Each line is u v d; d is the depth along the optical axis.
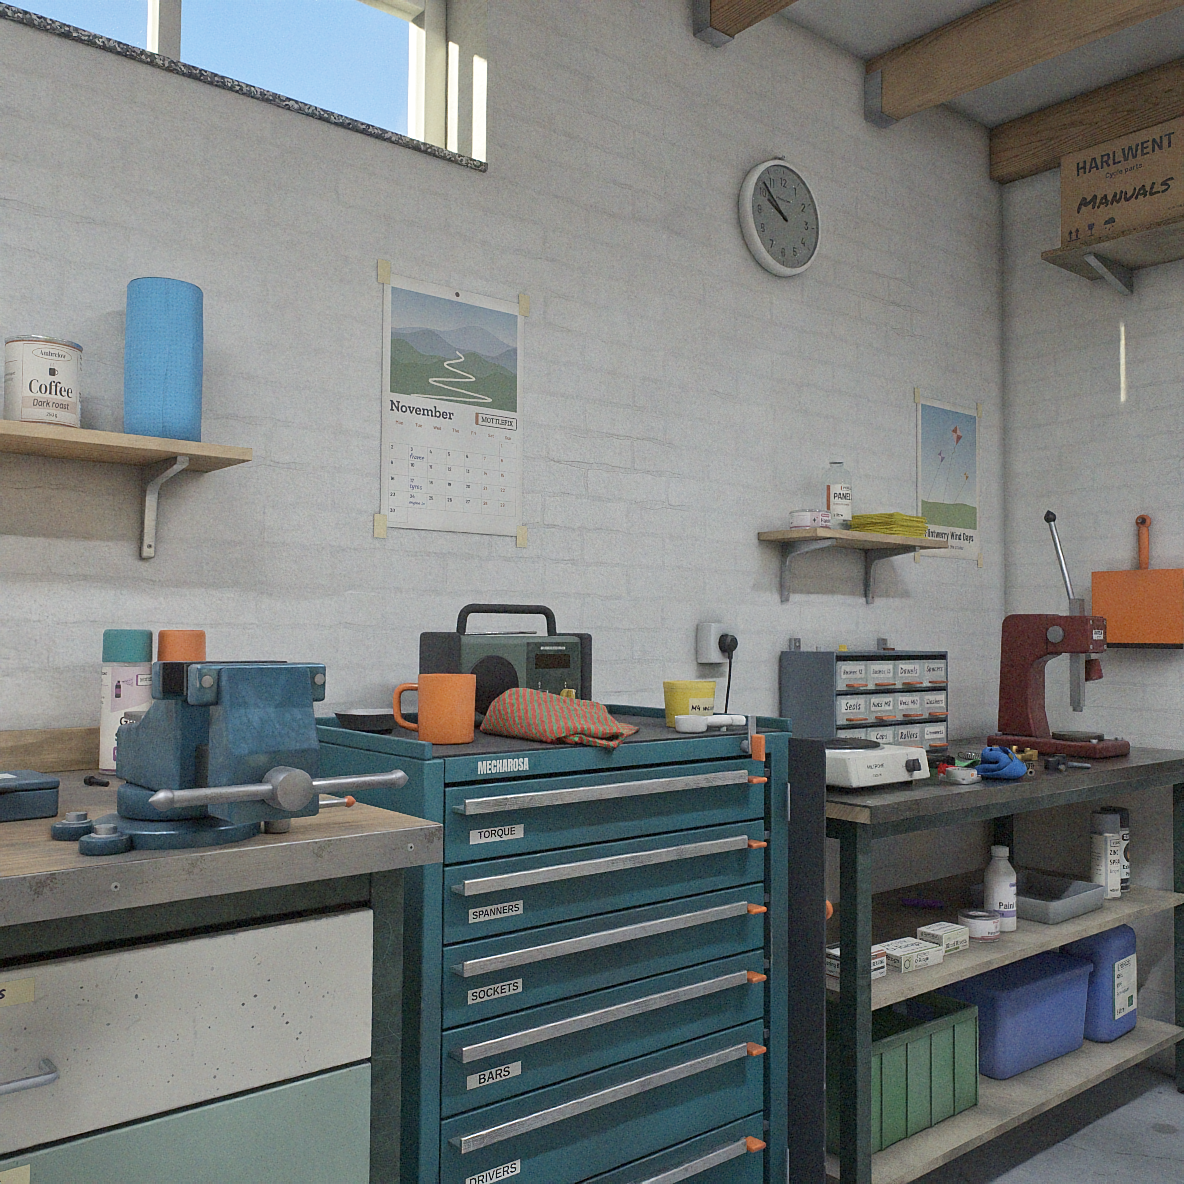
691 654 2.402
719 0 2.392
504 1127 1.426
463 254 2.050
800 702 2.523
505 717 1.670
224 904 1.072
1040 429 3.144
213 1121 1.043
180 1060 1.024
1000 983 2.425
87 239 1.631
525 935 1.493
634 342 2.316
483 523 2.062
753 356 2.550
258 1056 1.072
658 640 2.341
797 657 2.534
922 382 2.975
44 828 1.128
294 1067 1.095
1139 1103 2.653
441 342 2.012
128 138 1.671
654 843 1.645
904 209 2.940
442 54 2.196
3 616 1.549
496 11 2.109
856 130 2.815
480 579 2.058
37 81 1.592
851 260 2.790
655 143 2.367
